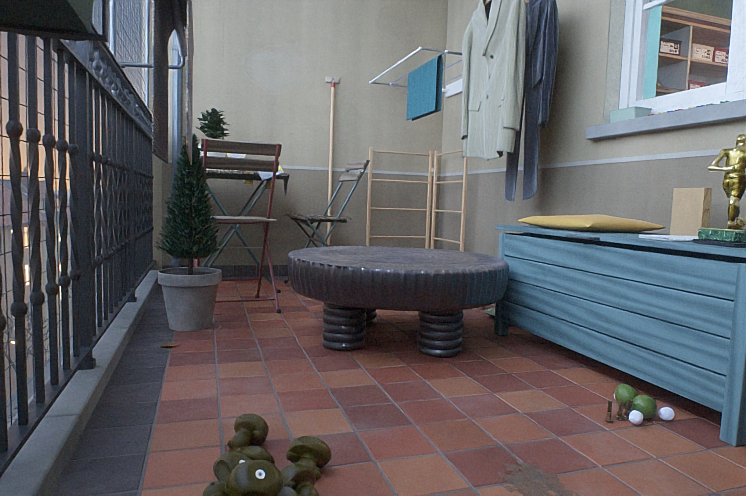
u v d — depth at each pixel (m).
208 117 2.962
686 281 1.381
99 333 1.633
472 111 2.756
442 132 4.065
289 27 3.631
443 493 1.015
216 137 2.967
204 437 1.212
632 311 1.558
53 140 1.133
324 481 1.042
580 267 1.777
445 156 4.015
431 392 1.559
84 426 1.238
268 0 3.570
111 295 1.914
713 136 1.886
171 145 3.472
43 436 1.072
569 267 1.832
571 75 2.631
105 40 0.778
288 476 0.928
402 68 3.913
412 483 1.045
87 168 1.450
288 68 3.657
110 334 1.872
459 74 3.796
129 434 1.212
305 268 1.875
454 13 3.873
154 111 1.297
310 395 1.500
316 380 1.627
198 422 1.292
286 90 3.668
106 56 1.725
